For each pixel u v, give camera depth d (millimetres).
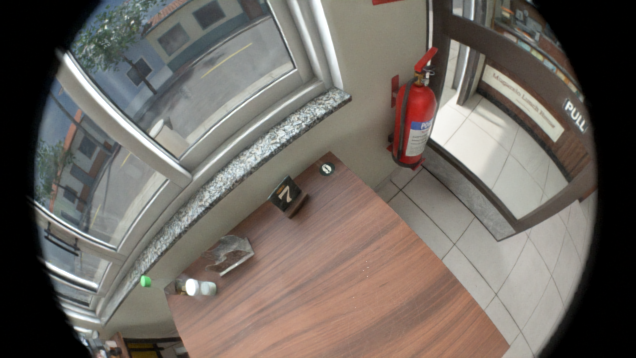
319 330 330
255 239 475
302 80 470
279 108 458
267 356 316
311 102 481
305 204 483
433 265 330
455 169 895
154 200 379
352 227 424
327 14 287
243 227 501
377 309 323
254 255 454
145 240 415
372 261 376
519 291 558
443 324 258
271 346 329
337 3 273
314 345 314
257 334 350
